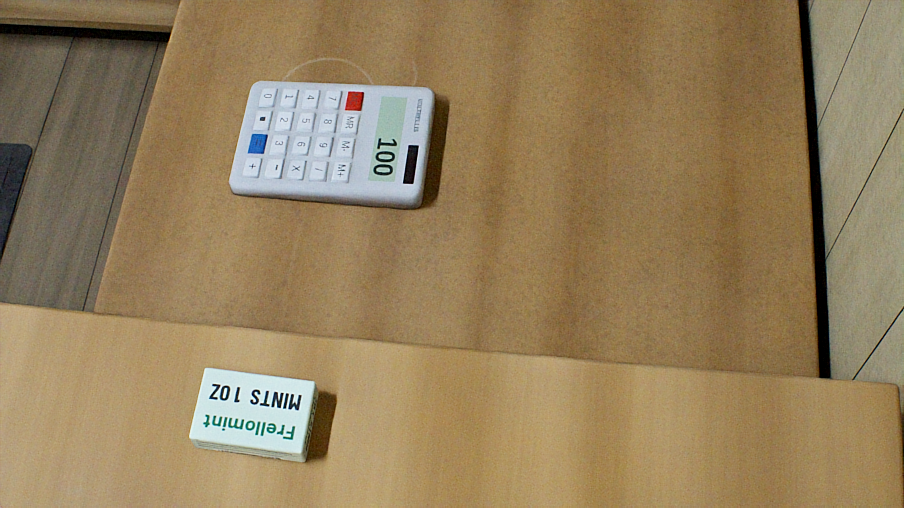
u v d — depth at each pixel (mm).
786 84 940
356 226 876
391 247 868
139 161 905
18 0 1822
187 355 641
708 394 629
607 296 848
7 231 1735
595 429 620
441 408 626
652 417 623
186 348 643
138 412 624
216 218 880
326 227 876
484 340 831
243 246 868
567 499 601
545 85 939
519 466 610
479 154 907
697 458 612
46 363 638
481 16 973
